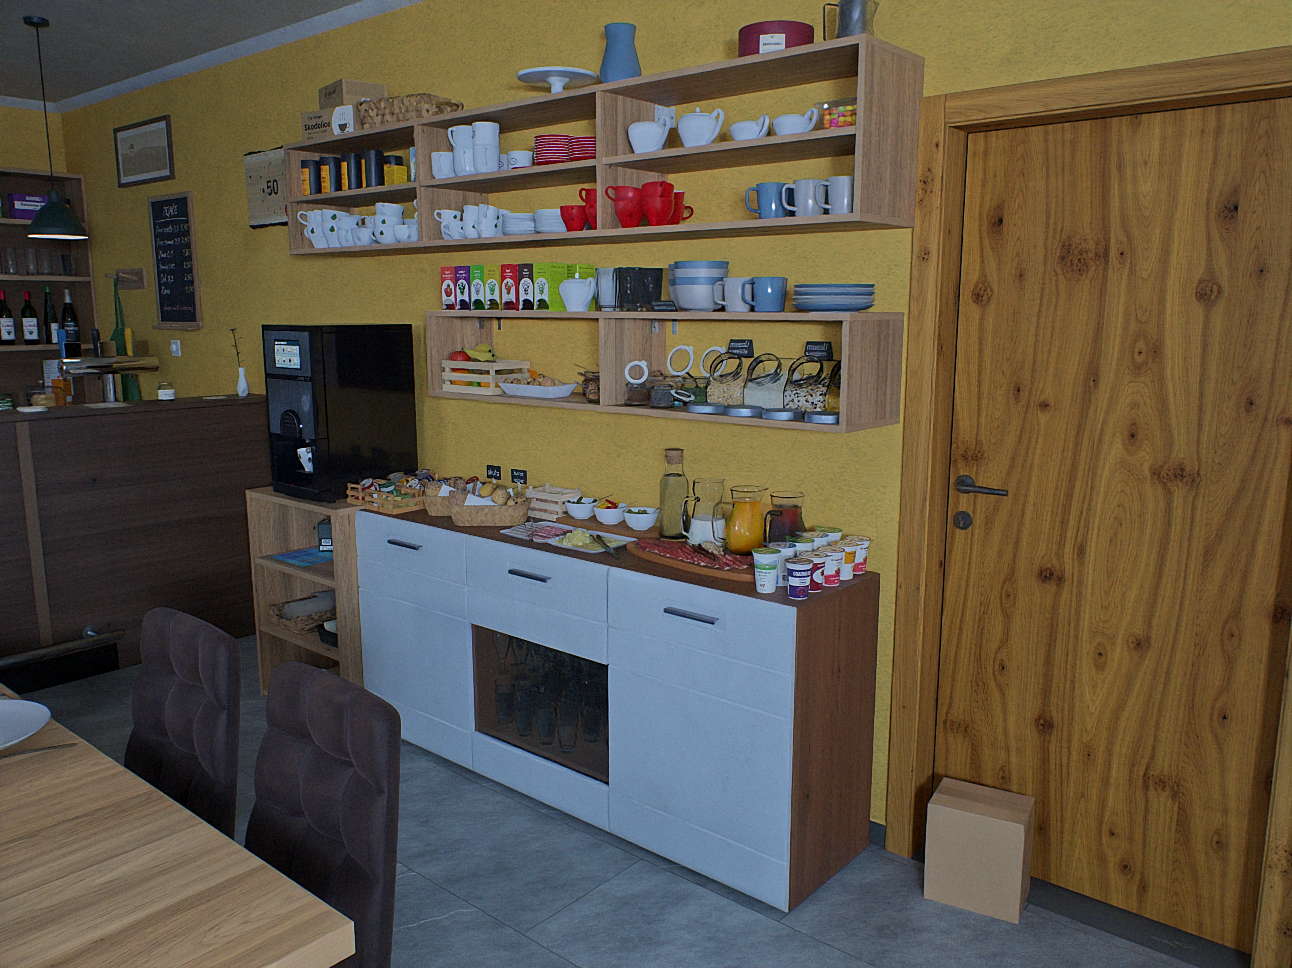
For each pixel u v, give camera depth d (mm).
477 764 3257
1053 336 2489
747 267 2910
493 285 3238
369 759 1615
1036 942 2445
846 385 2432
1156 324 2336
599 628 2807
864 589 2637
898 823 2817
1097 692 2538
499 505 3245
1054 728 2622
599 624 2806
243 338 4811
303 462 3630
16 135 5643
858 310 2542
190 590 4474
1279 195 2147
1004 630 2674
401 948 2422
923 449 2616
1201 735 2393
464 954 2399
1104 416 2437
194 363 5164
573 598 2859
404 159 3849
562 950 2414
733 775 2564
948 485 2718
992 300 2575
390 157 3702
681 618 2612
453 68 3602
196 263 4987
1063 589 2558
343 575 3525
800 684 2440
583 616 2842
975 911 2565
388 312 4045
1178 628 2394
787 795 2462
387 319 4055
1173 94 2139
